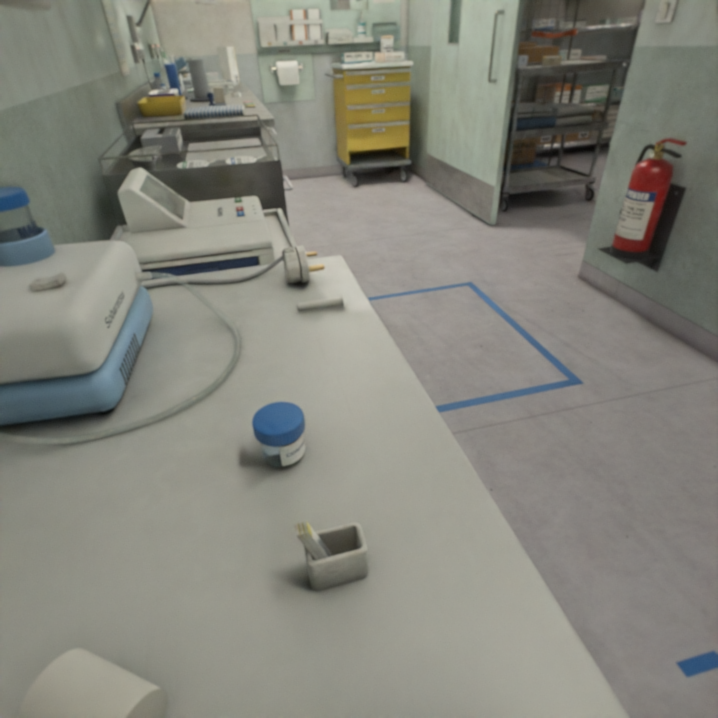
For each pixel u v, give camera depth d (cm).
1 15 101.0
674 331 217.0
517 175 403.8
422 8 411.5
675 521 137.4
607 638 112.0
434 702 24.1
